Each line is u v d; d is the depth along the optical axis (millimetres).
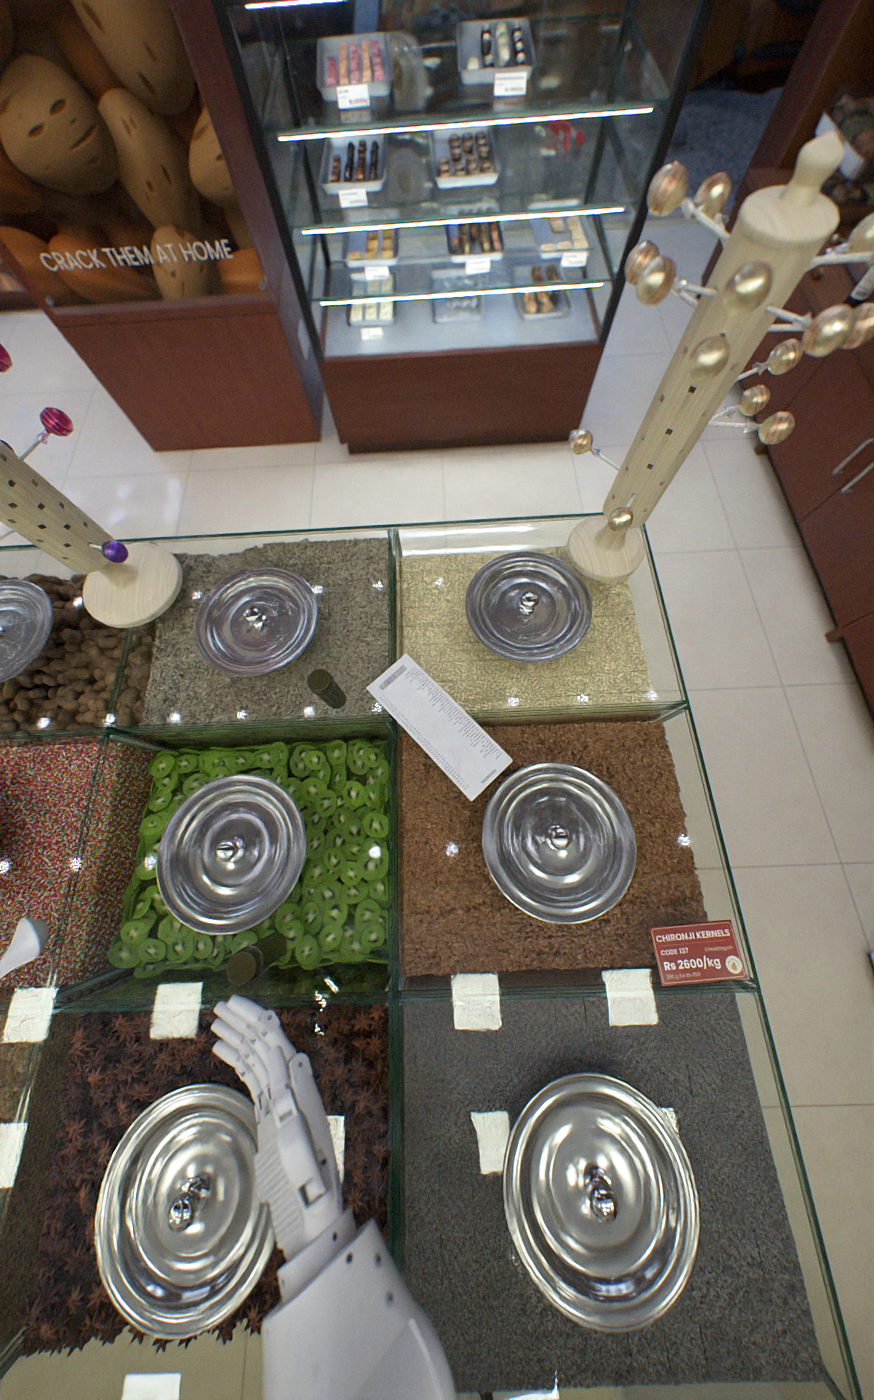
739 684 1488
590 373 1577
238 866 507
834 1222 1028
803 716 1442
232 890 500
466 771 528
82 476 1930
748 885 1277
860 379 1349
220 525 1807
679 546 1687
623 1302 369
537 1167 408
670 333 2103
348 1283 264
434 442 1867
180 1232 383
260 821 525
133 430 2016
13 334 2294
